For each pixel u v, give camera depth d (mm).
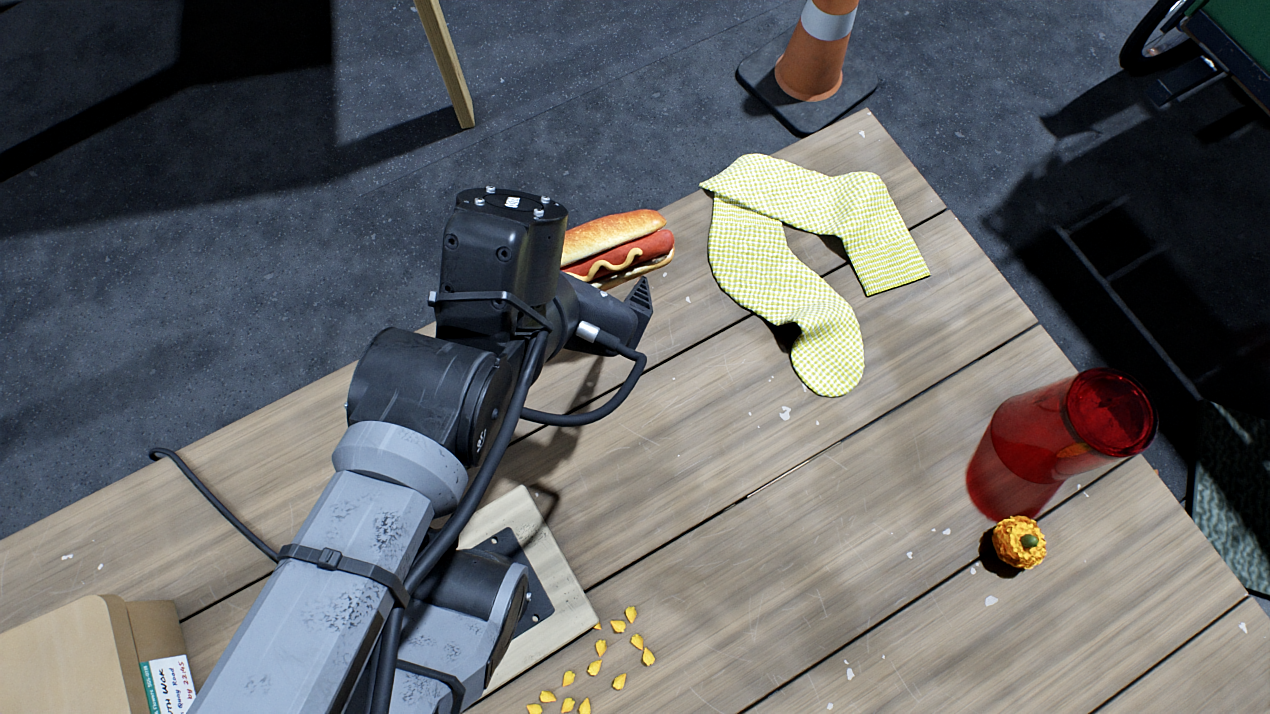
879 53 1704
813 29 1468
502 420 331
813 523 579
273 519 578
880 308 642
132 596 557
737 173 681
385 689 253
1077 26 1737
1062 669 542
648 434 603
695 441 601
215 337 1455
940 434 604
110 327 1462
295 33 1719
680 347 629
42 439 1383
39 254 1518
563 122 1634
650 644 548
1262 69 1119
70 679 455
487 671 378
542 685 538
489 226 315
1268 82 1119
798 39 1523
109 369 1432
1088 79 1683
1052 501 585
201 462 594
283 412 608
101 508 580
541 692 536
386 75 1676
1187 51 1714
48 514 1334
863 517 581
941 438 603
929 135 1626
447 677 351
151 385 1421
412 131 1624
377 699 251
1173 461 1376
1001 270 1512
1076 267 1516
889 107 1651
